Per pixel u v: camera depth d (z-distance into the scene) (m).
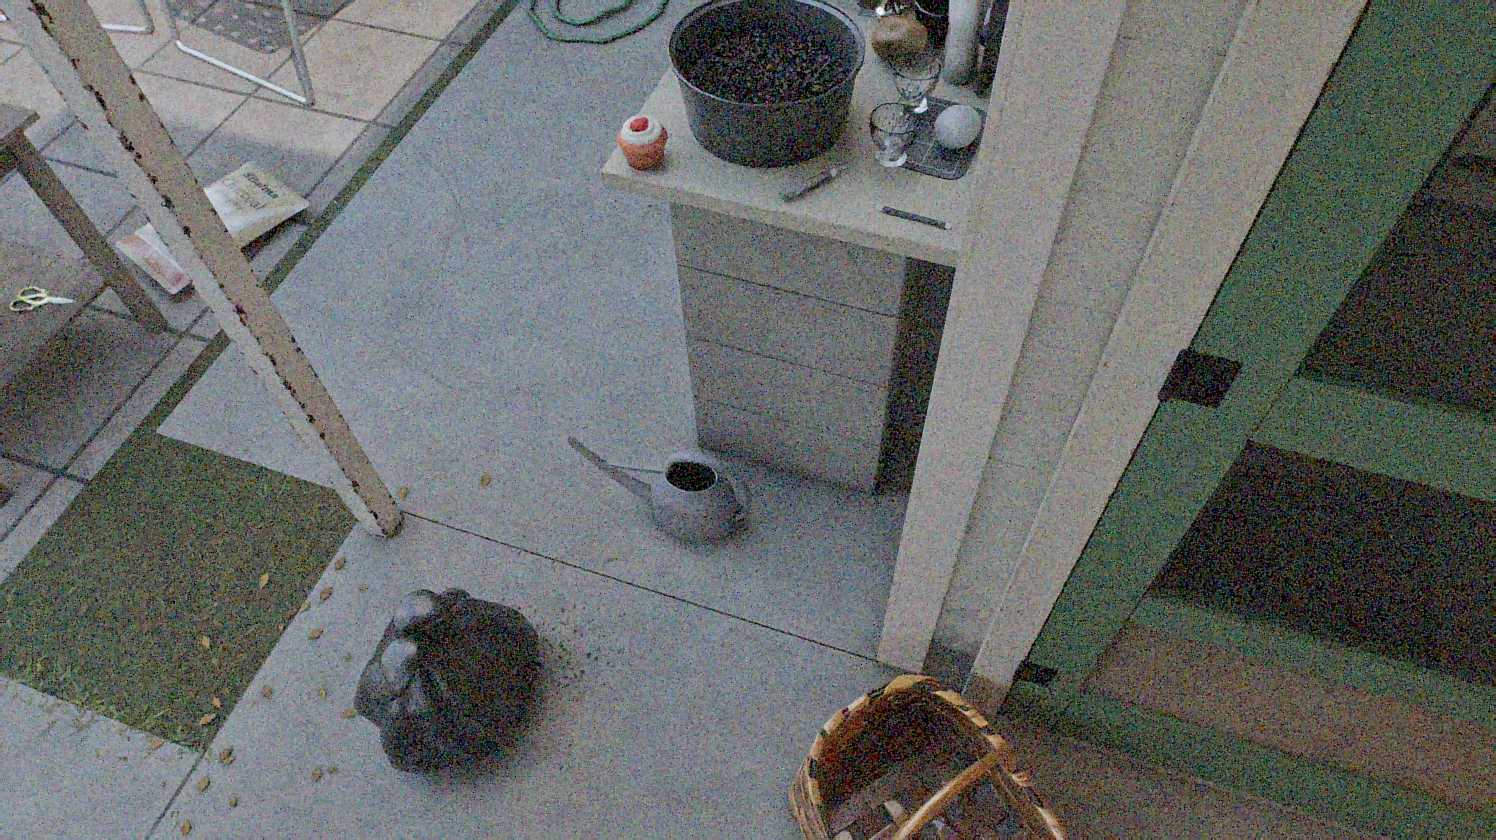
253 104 2.899
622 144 1.486
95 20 1.136
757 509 2.081
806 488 2.110
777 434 2.029
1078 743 1.789
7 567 2.017
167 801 1.744
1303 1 0.671
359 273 2.491
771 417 1.991
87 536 2.058
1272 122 0.747
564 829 1.711
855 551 2.022
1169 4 0.737
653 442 2.183
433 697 1.601
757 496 2.100
